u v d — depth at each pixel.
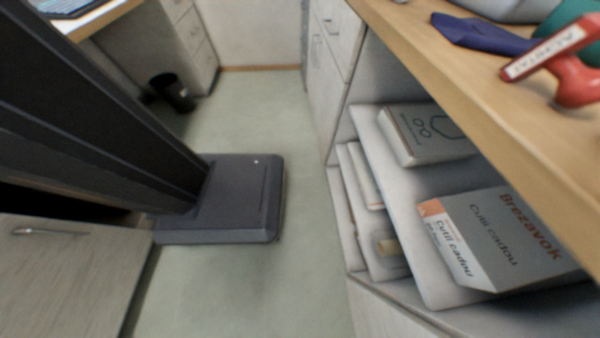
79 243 0.502
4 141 0.245
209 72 1.447
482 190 0.322
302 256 0.813
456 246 0.282
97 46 1.065
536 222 0.290
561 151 0.119
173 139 0.555
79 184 0.343
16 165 0.267
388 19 0.273
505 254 0.259
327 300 0.722
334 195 0.892
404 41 0.237
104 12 0.617
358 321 0.558
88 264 0.519
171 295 0.713
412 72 0.226
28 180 0.309
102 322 0.543
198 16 1.336
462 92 0.164
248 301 0.711
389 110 0.476
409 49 0.228
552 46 0.138
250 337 0.650
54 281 0.446
